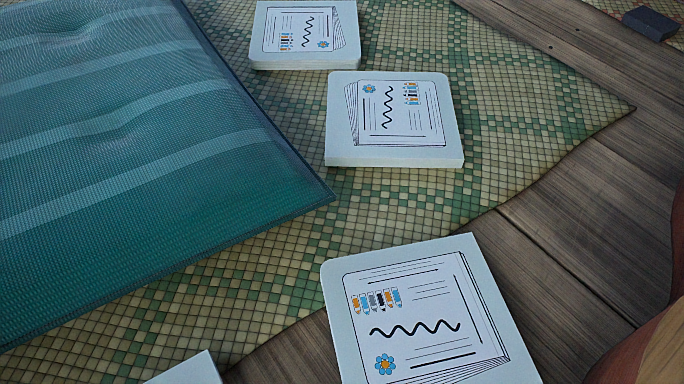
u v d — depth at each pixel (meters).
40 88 0.383
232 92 0.396
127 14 0.461
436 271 0.338
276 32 0.535
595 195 0.405
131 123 0.367
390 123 0.436
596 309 0.337
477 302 0.323
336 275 0.335
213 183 0.328
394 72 0.485
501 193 0.401
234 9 0.594
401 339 0.306
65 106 0.372
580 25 0.578
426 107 0.451
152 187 0.322
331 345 0.319
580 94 0.487
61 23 0.454
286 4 0.573
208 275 0.350
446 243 0.353
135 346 0.315
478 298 0.325
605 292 0.346
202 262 0.358
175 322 0.326
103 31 0.441
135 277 0.310
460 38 0.552
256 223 0.338
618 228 0.383
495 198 0.398
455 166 0.417
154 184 0.323
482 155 0.430
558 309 0.337
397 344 0.304
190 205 0.319
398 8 0.595
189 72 0.406
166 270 0.316
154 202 0.316
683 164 0.428
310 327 0.327
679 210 0.378
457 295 0.326
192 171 0.331
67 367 0.306
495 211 0.393
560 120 0.461
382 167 0.421
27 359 0.310
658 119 0.468
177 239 0.316
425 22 0.574
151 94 0.381
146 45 0.429
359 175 0.415
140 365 0.307
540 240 0.375
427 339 0.306
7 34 0.433
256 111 0.398
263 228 0.339
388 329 0.310
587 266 0.360
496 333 0.309
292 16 0.557
